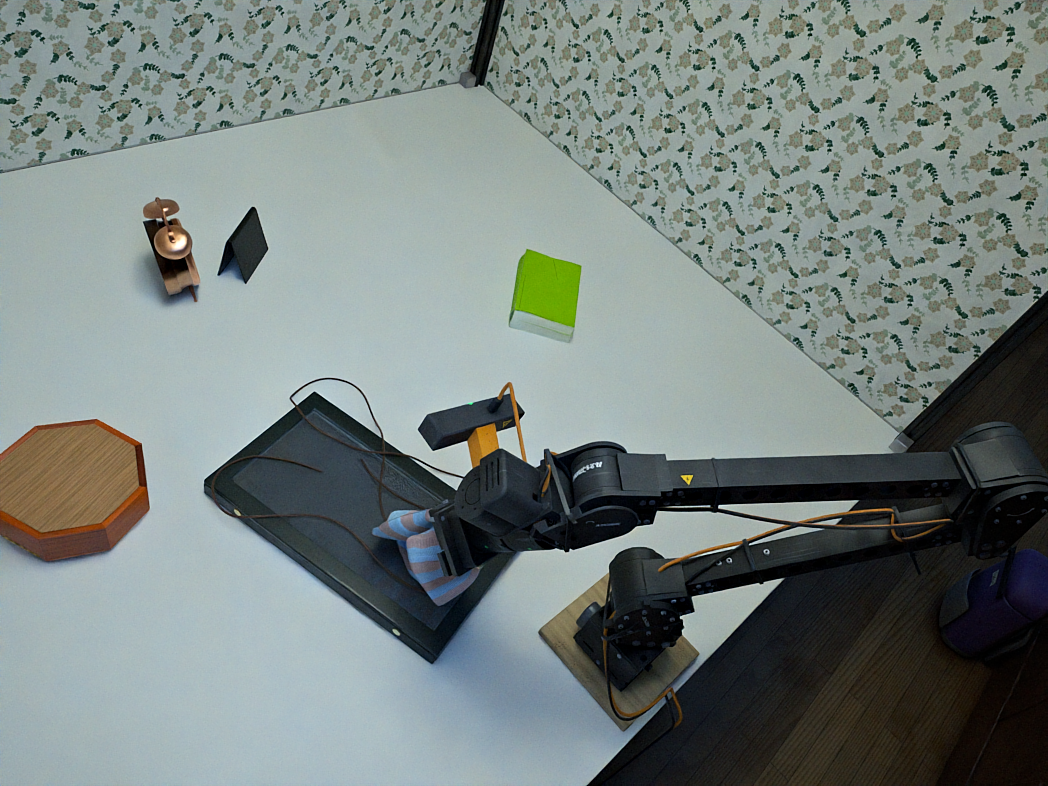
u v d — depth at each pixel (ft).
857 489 2.520
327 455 3.599
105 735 2.681
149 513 3.232
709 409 4.559
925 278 4.414
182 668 2.884
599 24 5.290
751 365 4.925
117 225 4.221
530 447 4.010
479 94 6.179
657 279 5.240
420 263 4.693
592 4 5.268
